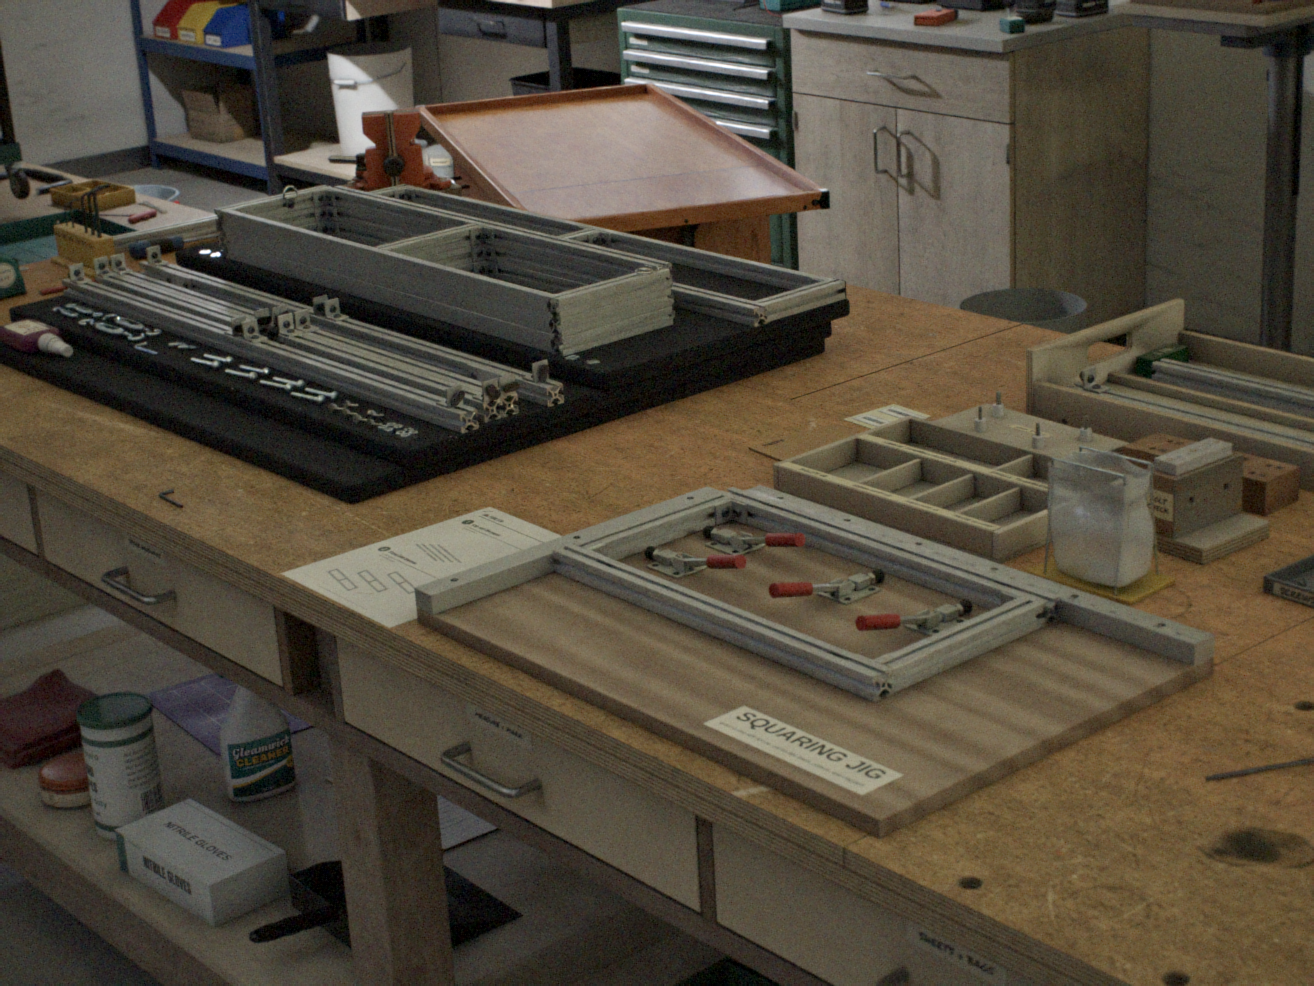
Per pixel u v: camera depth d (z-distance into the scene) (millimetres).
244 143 8953
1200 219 5930
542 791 2332
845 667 2133
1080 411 2839
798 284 3252
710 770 2046
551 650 2266
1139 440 2680
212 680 3913
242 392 3031
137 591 2869
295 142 8915
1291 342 5544
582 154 5119
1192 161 5902
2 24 8705
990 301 5473
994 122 5674
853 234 6147
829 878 1929
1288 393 2819
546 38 6896
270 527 2685
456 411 2815
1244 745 2035
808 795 1971
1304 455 2601
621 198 4691
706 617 2275
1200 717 2091
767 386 3085
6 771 3635
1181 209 5968
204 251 3669
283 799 3493
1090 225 5914
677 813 2161
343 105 8067
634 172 4915
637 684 2181
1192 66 5825
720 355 3060
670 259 3438
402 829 2731
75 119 8982
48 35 8833
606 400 2950
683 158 5020
